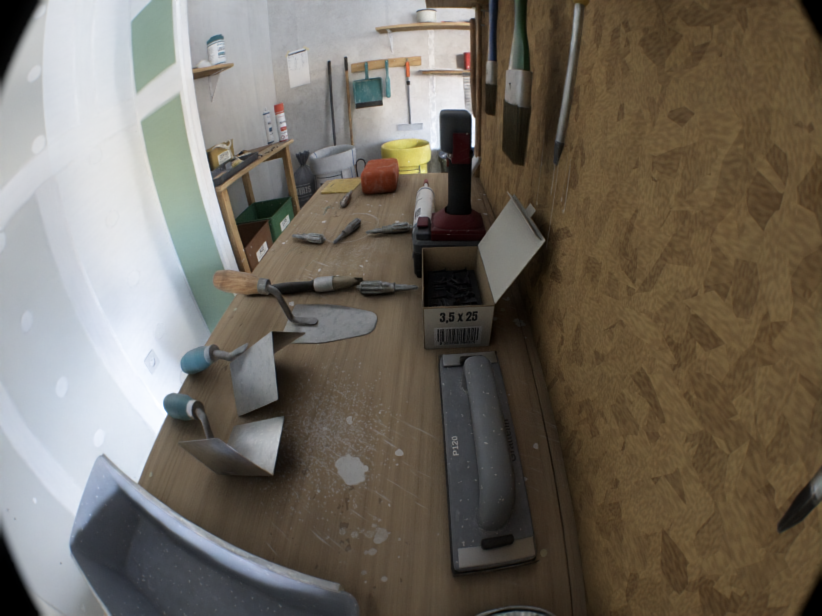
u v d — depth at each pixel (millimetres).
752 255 64
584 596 171
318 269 567
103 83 468
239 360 329
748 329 68
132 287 884
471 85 717
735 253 76
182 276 1249
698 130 88
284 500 256
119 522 159
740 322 73
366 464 291
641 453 147
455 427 303
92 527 114
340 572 209
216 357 333
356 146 2422
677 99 98
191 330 1327
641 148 145
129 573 135
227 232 1228
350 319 455
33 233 273
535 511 242
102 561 105
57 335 431
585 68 197
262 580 156
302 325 449
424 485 273
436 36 1870
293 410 339
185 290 1277
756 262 62
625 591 121
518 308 459
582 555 198
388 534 238
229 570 170
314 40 1874
